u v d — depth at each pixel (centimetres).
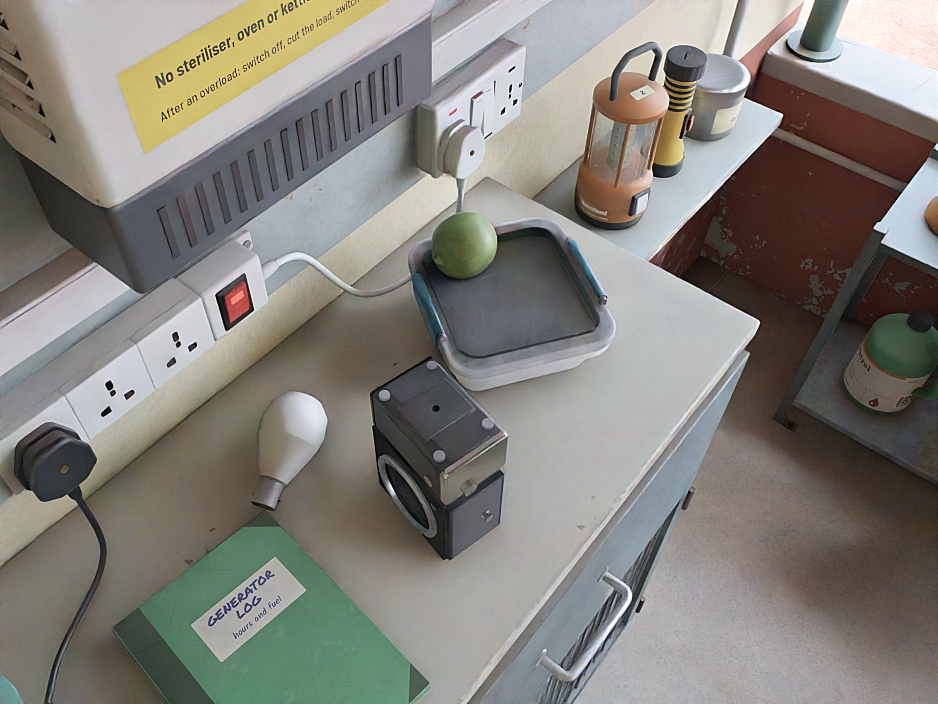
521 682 82.3
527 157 113.8
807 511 174.6
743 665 154.8
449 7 80.7
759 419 188.6
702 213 201.4
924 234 147.5
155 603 70.4
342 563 74.2
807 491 177.5
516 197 104.5
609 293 94.9
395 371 87.4
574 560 75.6
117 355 64.3
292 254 77.2
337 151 61.7
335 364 87.8
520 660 75.0
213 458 80.5
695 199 121.6
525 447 82.0
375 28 57.6
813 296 205.2
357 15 55.5
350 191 83.0
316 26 53.1
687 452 93.9
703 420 90.9
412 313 92.4
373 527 76.4
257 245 76.1
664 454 85.2
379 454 73.8
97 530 69.7
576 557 75.7
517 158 111.6
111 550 74.5
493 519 73.8
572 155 125.1
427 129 85.0
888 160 173.3
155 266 53.2
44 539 75.0
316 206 80.0
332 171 79.2
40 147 47.6
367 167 83.3
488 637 70.5
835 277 198.0
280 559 73.0
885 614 161.5
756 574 165.8
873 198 180.3
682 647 156.6
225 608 70.3
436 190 99.4
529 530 76.6
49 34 40.0
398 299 93.6
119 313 67.1
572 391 86.3
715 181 124.2
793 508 175.0
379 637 69.1
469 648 69.9
